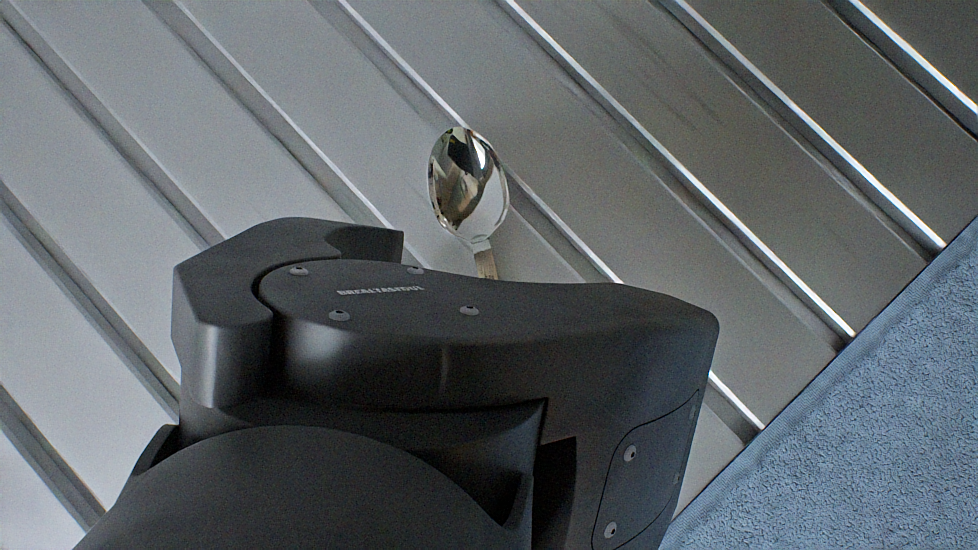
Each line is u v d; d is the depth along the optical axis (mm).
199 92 283
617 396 138
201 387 106
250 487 82
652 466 158
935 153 272
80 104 294
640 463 152
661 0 293
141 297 272
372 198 275
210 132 281
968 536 250
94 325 271
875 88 277
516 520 107
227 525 75
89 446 264
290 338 113
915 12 281
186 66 285
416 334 112
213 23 287
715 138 275
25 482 263
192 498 81
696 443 259
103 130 291
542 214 285
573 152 276
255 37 286
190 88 284
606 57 281
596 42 282
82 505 268
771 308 265
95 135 282
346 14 299
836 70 278
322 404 113
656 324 142
